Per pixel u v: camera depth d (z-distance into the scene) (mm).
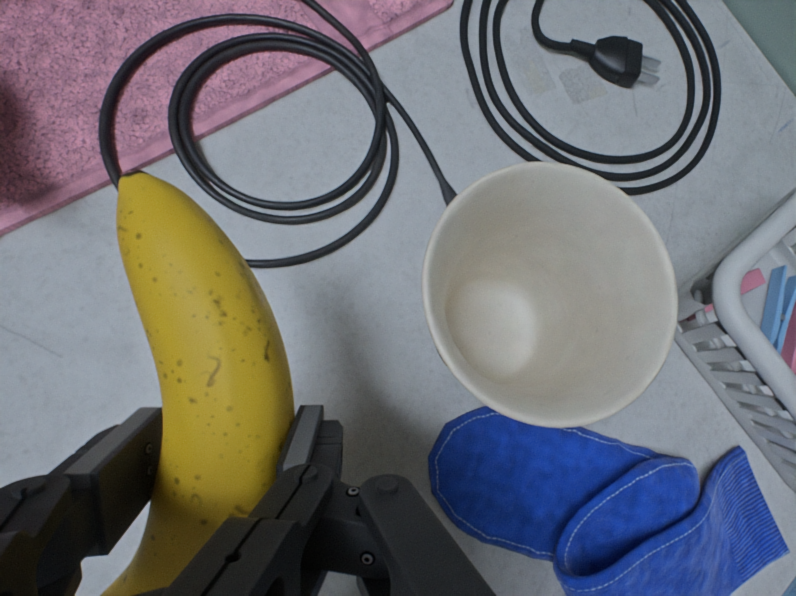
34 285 205
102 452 107
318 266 236
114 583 132
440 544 87
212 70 234
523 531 232
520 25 291
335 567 101
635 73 290
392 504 97
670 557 224
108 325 209
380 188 251
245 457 116
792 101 339
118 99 222
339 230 242
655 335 159
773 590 268
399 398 235
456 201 144
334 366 230
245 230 230
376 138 247
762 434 264
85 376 203
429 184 258
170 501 115
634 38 312
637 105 303
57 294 206
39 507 87
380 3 265
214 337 111
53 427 198
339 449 126
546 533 235
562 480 242
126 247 111
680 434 270
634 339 166
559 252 198
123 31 228
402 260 247
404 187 254
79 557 97
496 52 279
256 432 117
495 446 236
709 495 244
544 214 177
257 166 237
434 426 237
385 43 266
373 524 92
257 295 123
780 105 335
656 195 295
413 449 232
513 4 293
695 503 241
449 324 240
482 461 233
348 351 232
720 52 329
